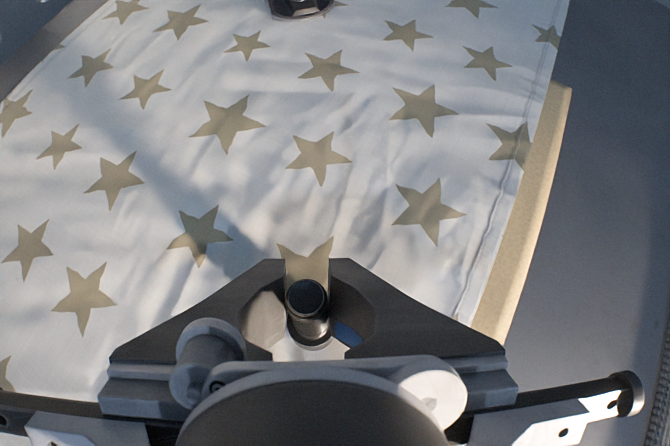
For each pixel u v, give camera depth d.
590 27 0.313
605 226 0.226
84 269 0.205
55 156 0.237
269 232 0.217
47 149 0.239
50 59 0.279
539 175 0.239
